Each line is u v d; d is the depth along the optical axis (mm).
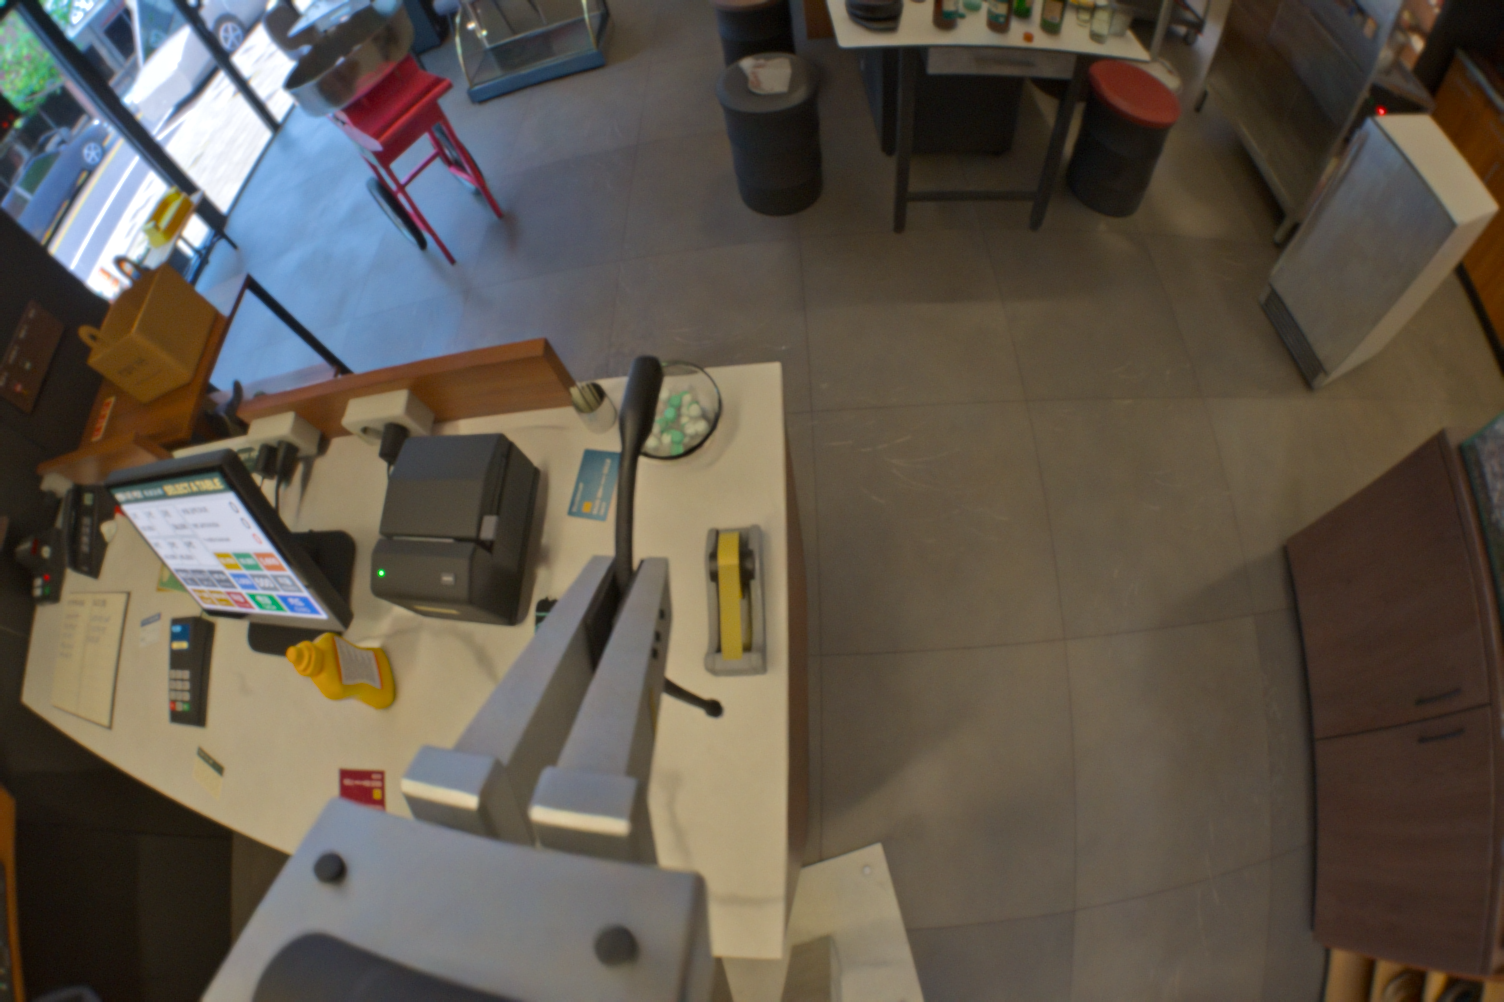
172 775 715
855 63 2321
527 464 710
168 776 716
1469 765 448
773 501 678
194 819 1461
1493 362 1111
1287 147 1366
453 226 2429
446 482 626
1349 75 917
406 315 2279
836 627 1509
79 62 1741
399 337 2240
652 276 2051
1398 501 756
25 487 989
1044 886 1162
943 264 1834
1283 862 972
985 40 1198
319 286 2543
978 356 1692
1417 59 1025
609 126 2456
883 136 1951
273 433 776
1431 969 394
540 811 94
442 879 81
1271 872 976
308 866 79
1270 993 835
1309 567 1098
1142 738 1224
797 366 1802
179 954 1220
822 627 1516
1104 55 1127
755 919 523
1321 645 1027
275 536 559
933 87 1734
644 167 2289
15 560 902
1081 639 1354
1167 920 1033
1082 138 1657
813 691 1464
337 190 2875
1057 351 1644
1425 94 747
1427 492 659
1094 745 1253
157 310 945
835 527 1603
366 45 1432
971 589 1466
